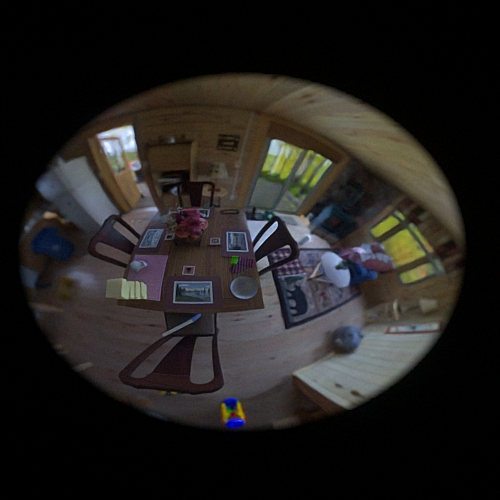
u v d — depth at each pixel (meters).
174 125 0.508
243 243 0.819
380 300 1.266
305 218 2.501
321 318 1.208
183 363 0.249
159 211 0.889
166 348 0.695
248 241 0.840
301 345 0.937
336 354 0.752
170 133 0.609
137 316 0.827
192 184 0.922
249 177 1.573
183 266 0.623
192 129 0.637
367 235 1.714
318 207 2.354
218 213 0.995
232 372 0.642
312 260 1.840
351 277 1.601
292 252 0.568
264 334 1.013
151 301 0.461
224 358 0.759
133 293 0.367
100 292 0.799
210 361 0.706
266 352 0.860
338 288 1.568
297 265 1.704
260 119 0.578
